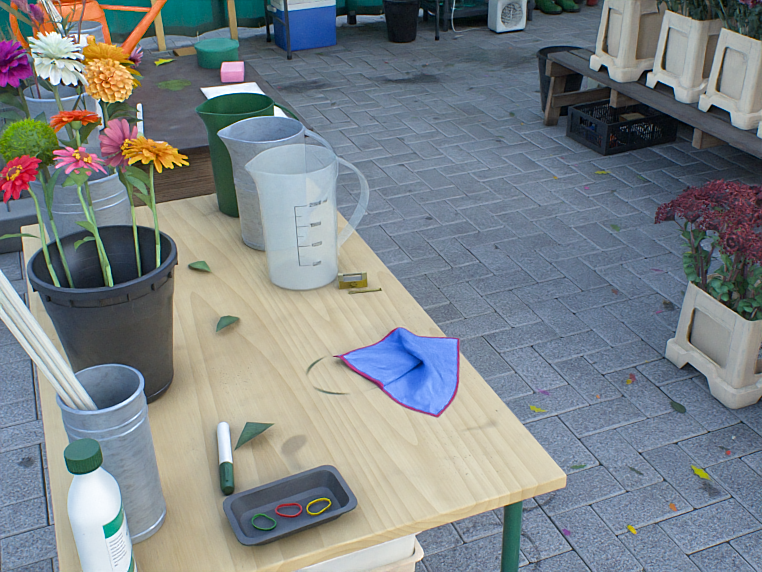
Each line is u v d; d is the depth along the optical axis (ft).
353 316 4.973
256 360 4.622
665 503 7.088
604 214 11.689
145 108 7.593
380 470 3.867
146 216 6.186
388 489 3.763
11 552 6.827
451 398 4.291
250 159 5.361
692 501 7.104
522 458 3.911
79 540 3.102
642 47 12.635
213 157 5.985
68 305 3.895
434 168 13.246
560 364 8.770
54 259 4.253
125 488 3.392
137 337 4.064
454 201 12.169
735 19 10.769
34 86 5.524
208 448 4.025
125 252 4.419
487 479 3.801
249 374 4.515
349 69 17.742
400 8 18.916
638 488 7.260
